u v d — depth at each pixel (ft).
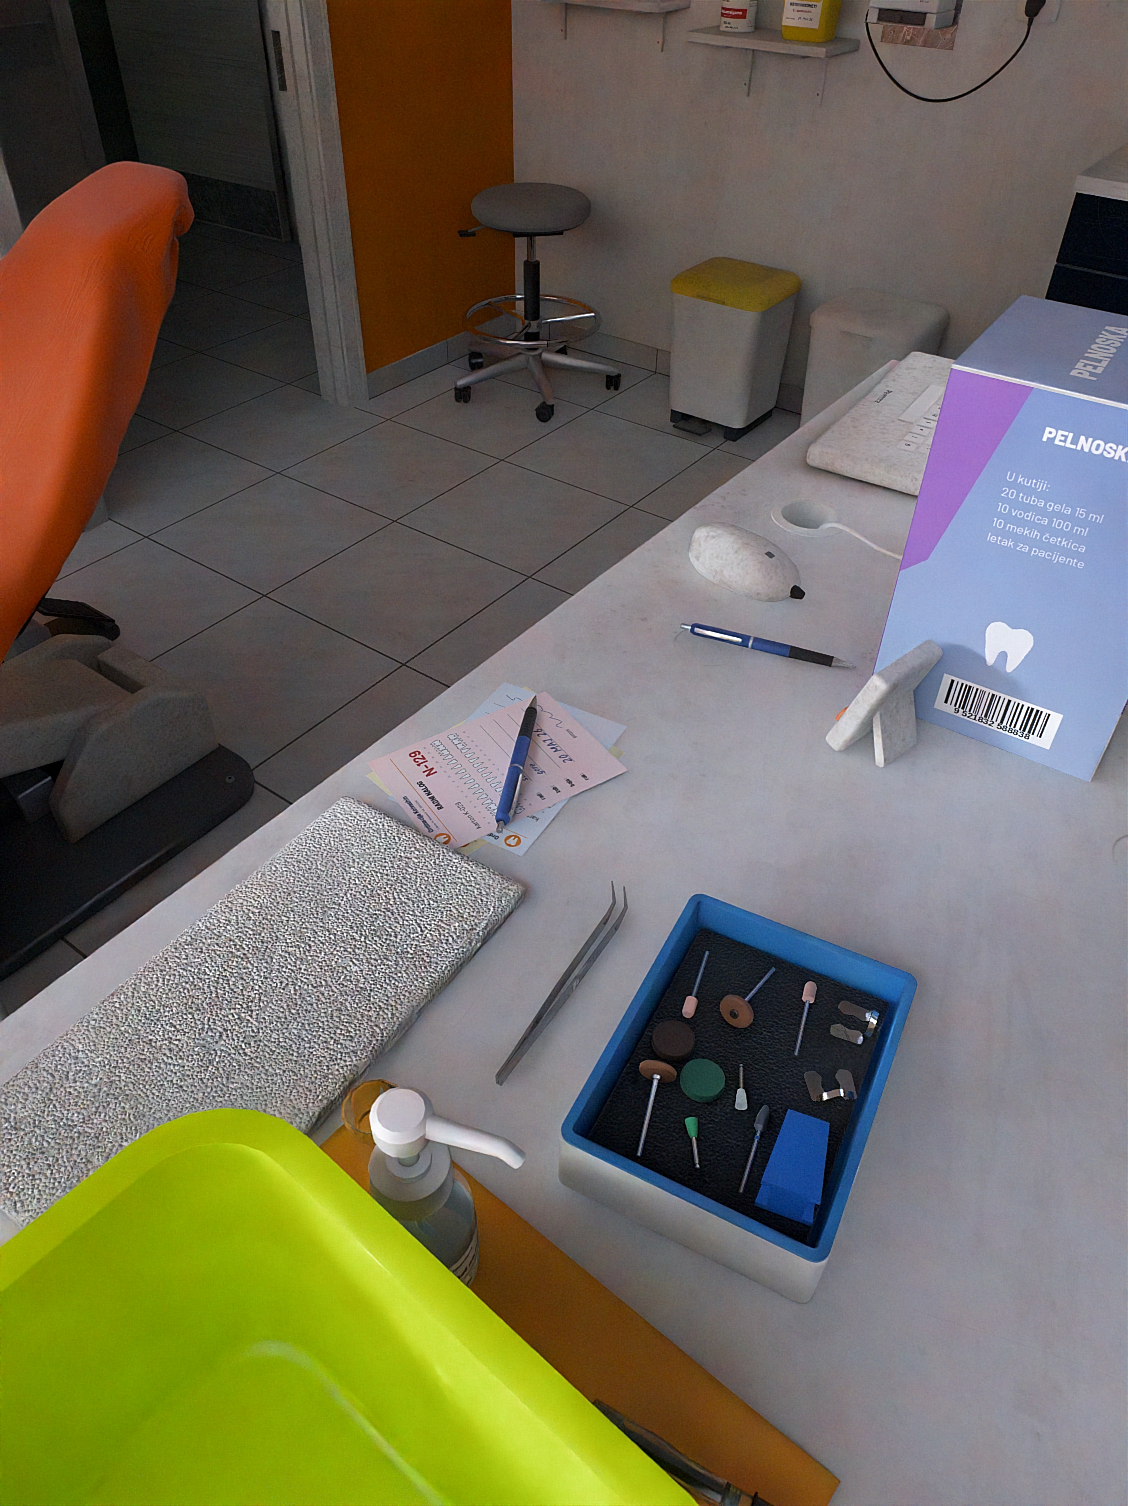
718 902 1.926
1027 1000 1.953
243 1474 1.362
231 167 14.835
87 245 5.002
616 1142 1.628
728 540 2.966
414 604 8.189
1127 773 2.427
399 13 9.414
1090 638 2.212
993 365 2.059
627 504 9.429
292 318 12.827
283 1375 1.452
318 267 10.029
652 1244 1.609
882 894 2.143
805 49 8.466
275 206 14.762
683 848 2.232
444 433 10.467
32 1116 1.715
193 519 9.134
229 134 14.523
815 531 3.220
